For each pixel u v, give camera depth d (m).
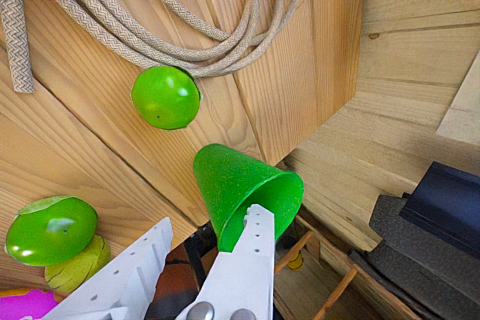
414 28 0.231
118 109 0.126
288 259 0.843
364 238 0.697
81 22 0.090
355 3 0.231
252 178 0.109
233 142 0.208
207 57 0.138
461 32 0.193
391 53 0.268
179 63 0.131
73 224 0.106
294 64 0.212
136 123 0.138
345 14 0.228
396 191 0.427
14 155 0.100
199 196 0.212
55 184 0.120
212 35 0.137
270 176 0.103
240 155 0.148
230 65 0.158
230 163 0.134
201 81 0.155
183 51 0.128
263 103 0.210
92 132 0.125
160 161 0.164
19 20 0.077
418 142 0.315
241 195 0.101
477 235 0.186
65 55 0.097
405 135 0.329
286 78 0.214
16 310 0.114
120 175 0.147
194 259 0.827
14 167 0.103
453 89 0.231
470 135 0.239
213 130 0.185
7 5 0.071
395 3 0.227
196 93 0.117
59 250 0.098
